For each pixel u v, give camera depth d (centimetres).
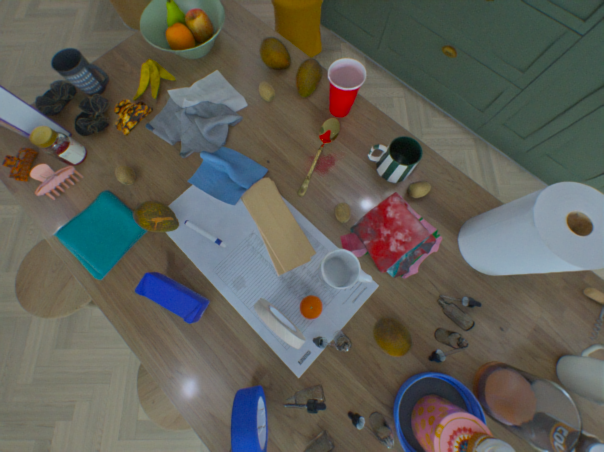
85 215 61.2
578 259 38.5
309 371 52.9
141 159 66.2
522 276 57.6
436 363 53.1
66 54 64.8
